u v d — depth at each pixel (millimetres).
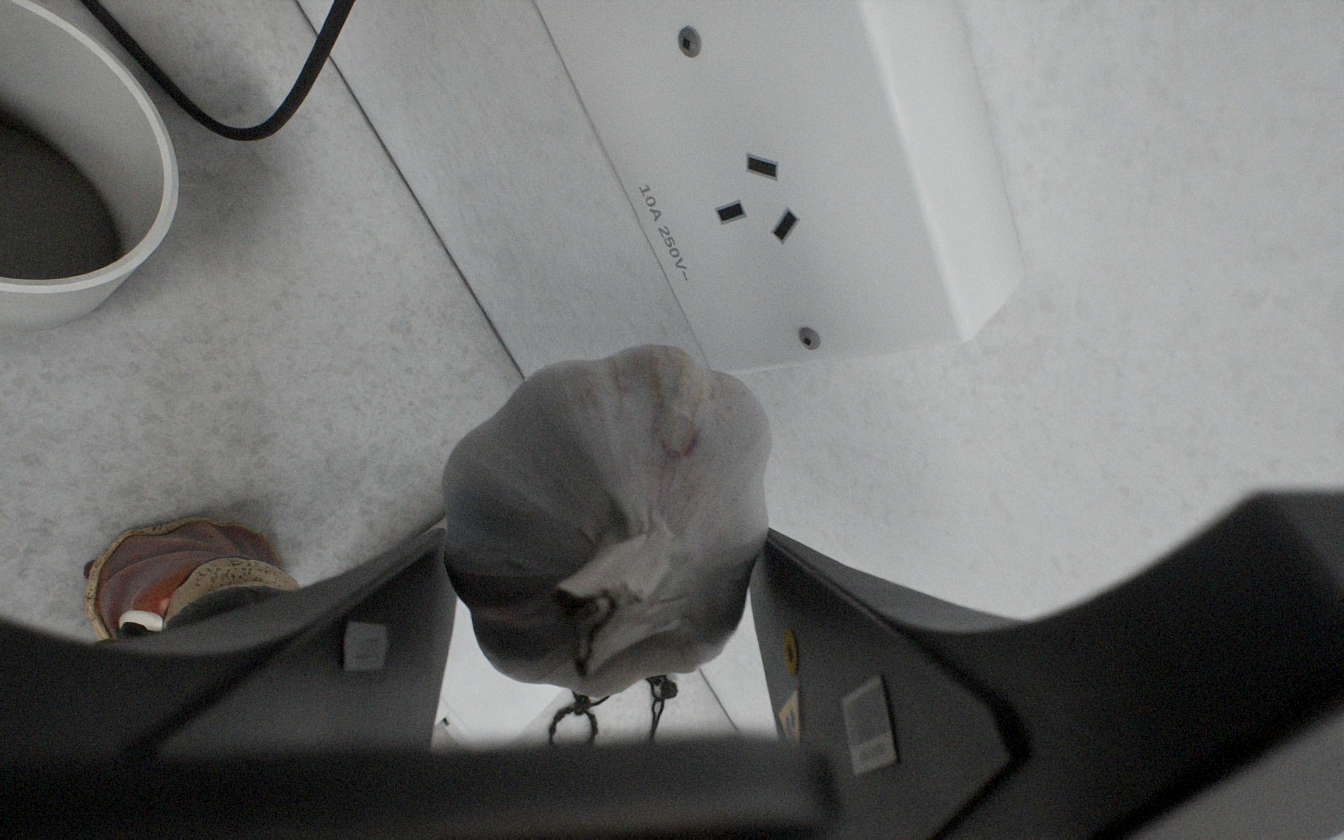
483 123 277
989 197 175
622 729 416
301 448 302
